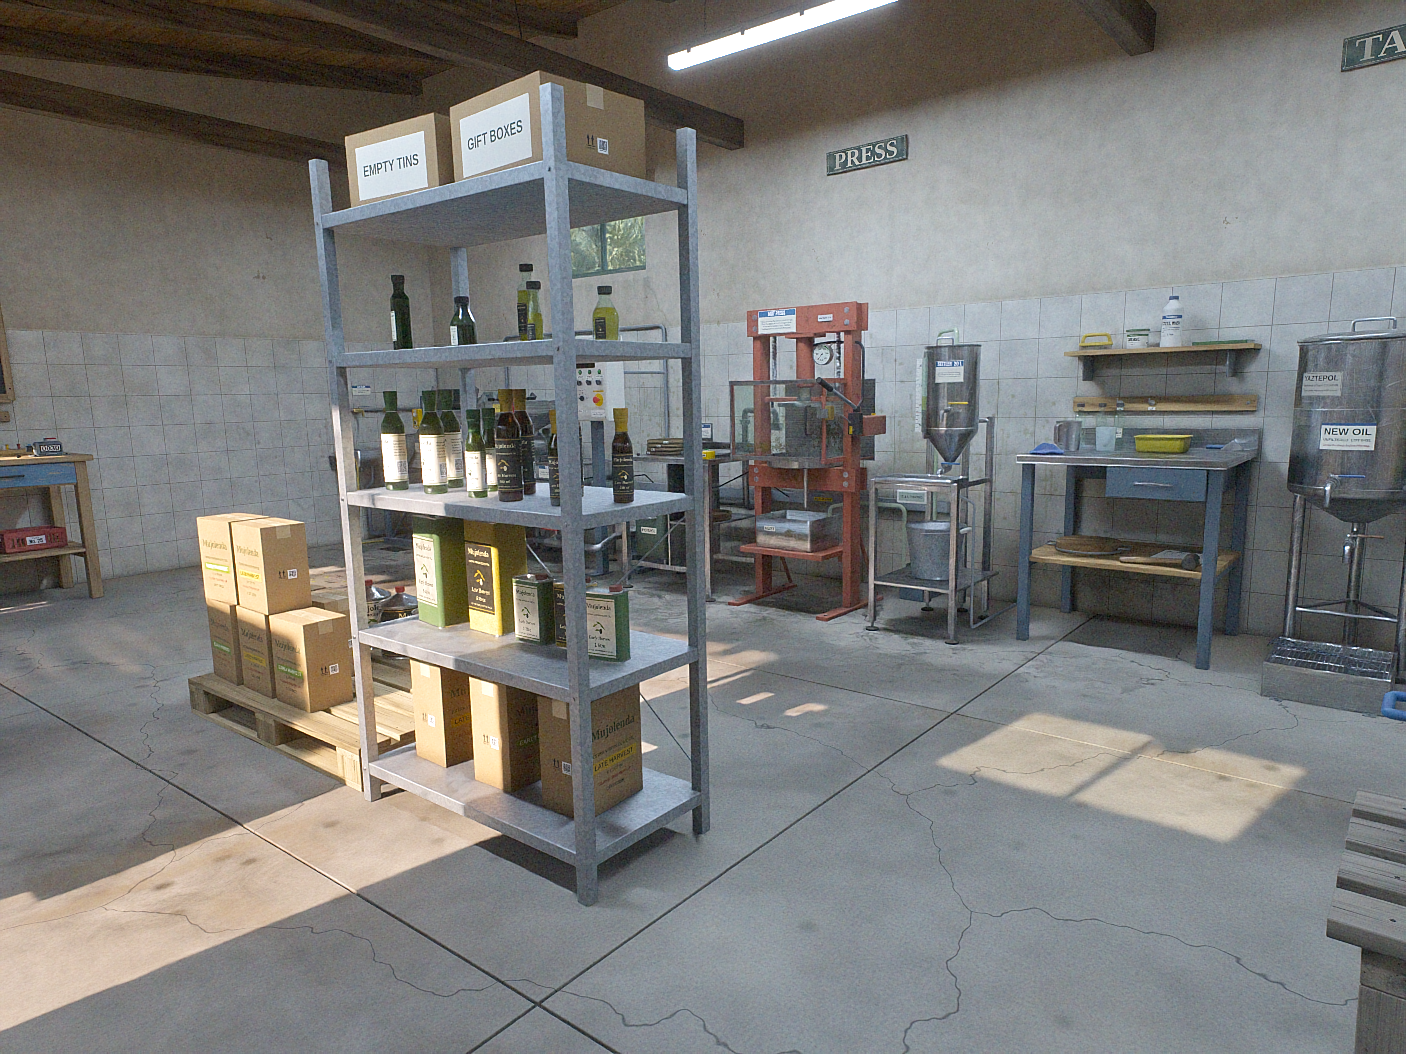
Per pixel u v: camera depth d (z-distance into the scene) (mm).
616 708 2330
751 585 5476
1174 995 1791
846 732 3135
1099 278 4436
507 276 7146
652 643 2408
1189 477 3657
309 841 2463
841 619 4641
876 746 3010
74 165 5776
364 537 7492
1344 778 2733
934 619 4606
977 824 2473
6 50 5405
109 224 5939
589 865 2108
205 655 4252
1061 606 4689
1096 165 4381
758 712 3343
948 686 3590
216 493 6568
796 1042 1675
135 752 3117
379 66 7061
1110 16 3758
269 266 6730
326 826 2545
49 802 2756
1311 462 3574
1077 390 4567
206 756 3063
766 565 5154
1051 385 4642
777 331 4825
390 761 2676
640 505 2143
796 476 4878
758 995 1802
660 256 6139
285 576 3175
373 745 2674
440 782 2524
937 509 5076
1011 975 1852
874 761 2892
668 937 1994
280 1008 1806
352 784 2781
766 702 3446
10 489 5170
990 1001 1776
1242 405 4121
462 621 2651
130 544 6174
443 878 2257
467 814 2382
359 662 2618
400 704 3112
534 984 1851
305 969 1922
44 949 2029
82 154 5803
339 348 2489
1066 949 1933
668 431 6308
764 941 1973
